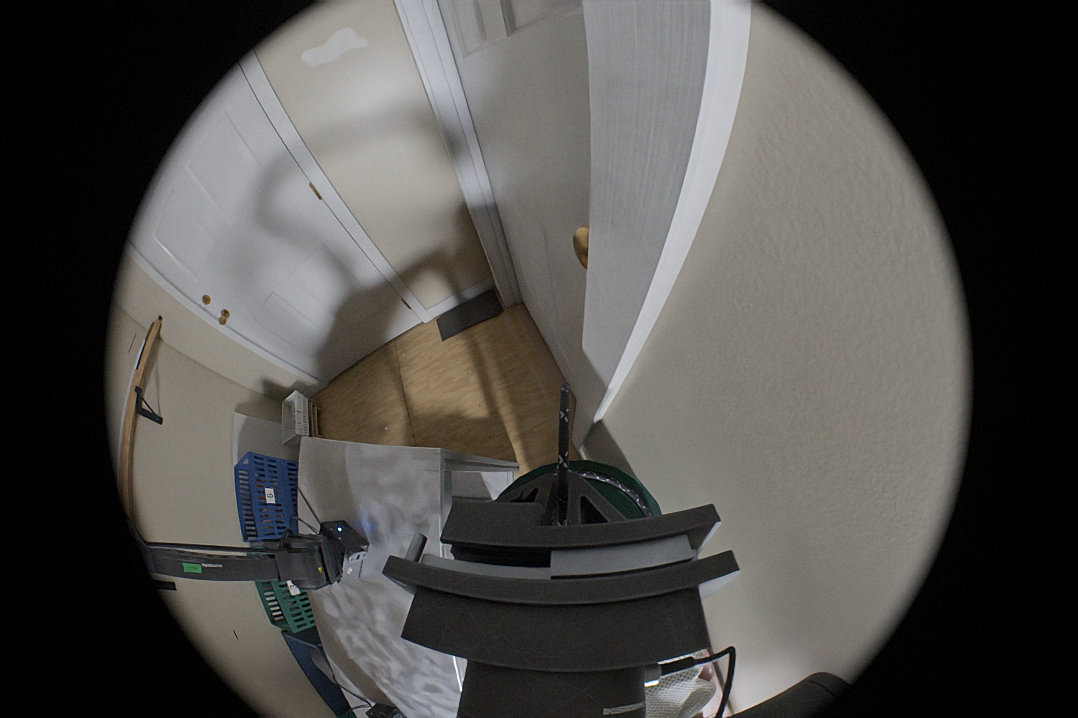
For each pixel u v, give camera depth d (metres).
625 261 0.114
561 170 0.281
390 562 0.055
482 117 0.394
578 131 0.192
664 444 0.200
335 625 0.263
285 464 0.777
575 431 0.758
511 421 1.160
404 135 0.519
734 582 0.123
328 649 0.222
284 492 0.696
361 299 1.058
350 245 0.787
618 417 0.307
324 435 1.257
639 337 0.152
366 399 1.303
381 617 0.286
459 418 1.194
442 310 1.414
